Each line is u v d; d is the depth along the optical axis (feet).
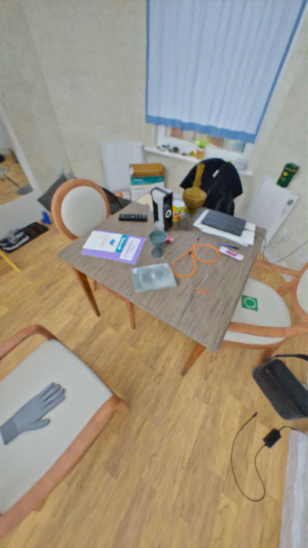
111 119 7.171
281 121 5.443
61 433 2.294
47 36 5.387
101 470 3.197
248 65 4.929
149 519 2.882
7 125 5.621
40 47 5.500
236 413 3.793
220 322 2.427
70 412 2.428
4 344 2.492
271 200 5.880
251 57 4.803
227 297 2.687
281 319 3.453
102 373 4.161
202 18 4.793
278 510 2.994
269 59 4.703
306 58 4.558
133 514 2.906
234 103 5.621
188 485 3.128
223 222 3.697
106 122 7.201
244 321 3.383
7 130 5.683
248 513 2.961
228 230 3.531
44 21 5.190
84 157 7.892
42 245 6.769
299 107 4.904
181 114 6.486
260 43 4.581
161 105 6.624
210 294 2.709
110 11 5.340
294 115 5.062
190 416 3.730
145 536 2.779
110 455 3.321
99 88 6.455
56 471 1.769
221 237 3.561
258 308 3.570
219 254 3.272
